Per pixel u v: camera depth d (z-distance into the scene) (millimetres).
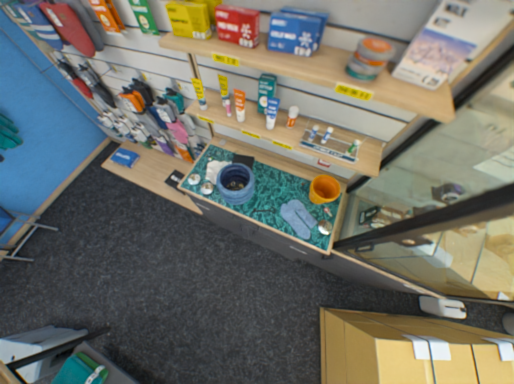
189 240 1665
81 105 1628
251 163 984
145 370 1234
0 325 1333
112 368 1039
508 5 225
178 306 1425
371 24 389
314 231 833
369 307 1399
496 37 307
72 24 627
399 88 378
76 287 1484
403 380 678
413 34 370
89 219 1767
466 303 1380
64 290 1472
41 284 1490
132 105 902
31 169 1589
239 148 1061
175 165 1687
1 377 628
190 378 1216
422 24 349
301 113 694
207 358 1270
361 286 1470
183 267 1559
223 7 410
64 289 1476
